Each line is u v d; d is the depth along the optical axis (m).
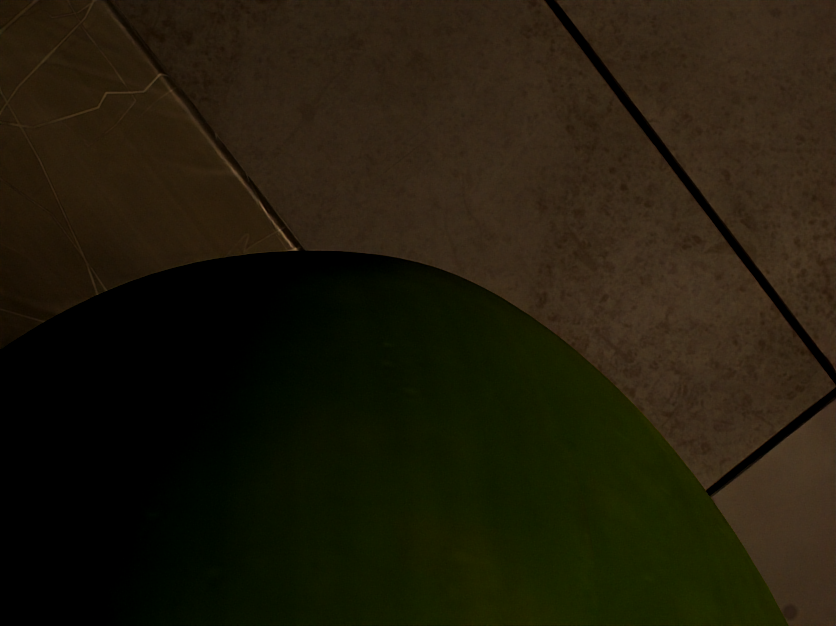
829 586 1.310
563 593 0.137
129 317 0.159
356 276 0.163
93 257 0.363
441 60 1.279
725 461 1.302
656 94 1.293
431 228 1.280
